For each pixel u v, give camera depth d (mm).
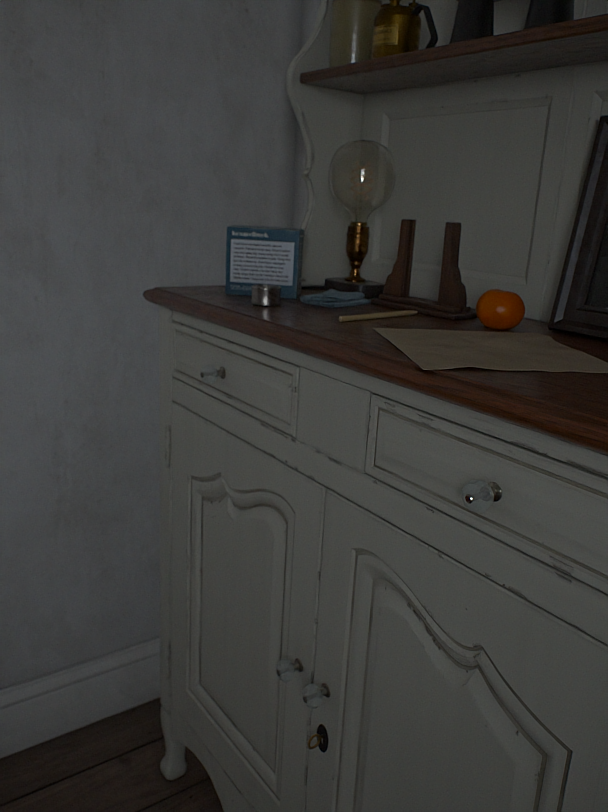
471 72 1039
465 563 701
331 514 874
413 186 1237
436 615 743
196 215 1459
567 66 968
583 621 598
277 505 982
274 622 1034
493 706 705
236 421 1043
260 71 1462
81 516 1478
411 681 795
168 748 1444
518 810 691
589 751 608
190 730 1324
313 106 1246
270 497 992
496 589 671
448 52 945
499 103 1066
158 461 1553
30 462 1386
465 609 707
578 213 931
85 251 1345
